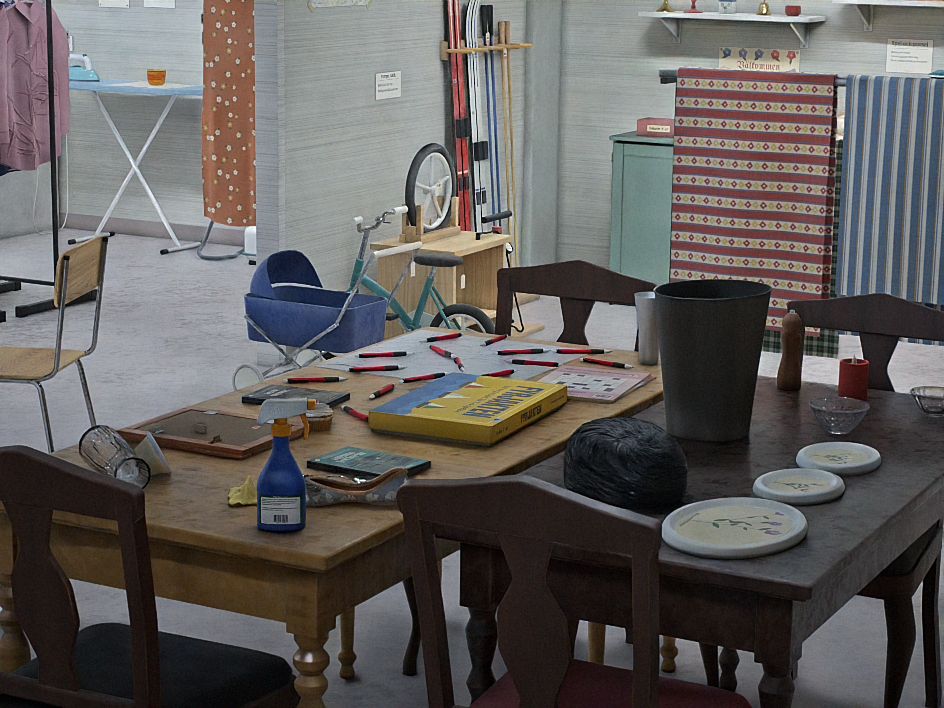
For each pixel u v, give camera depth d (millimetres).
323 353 7738
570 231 10138
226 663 3494
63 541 3595
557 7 9894
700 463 3894
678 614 3366
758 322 4042
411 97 8833
